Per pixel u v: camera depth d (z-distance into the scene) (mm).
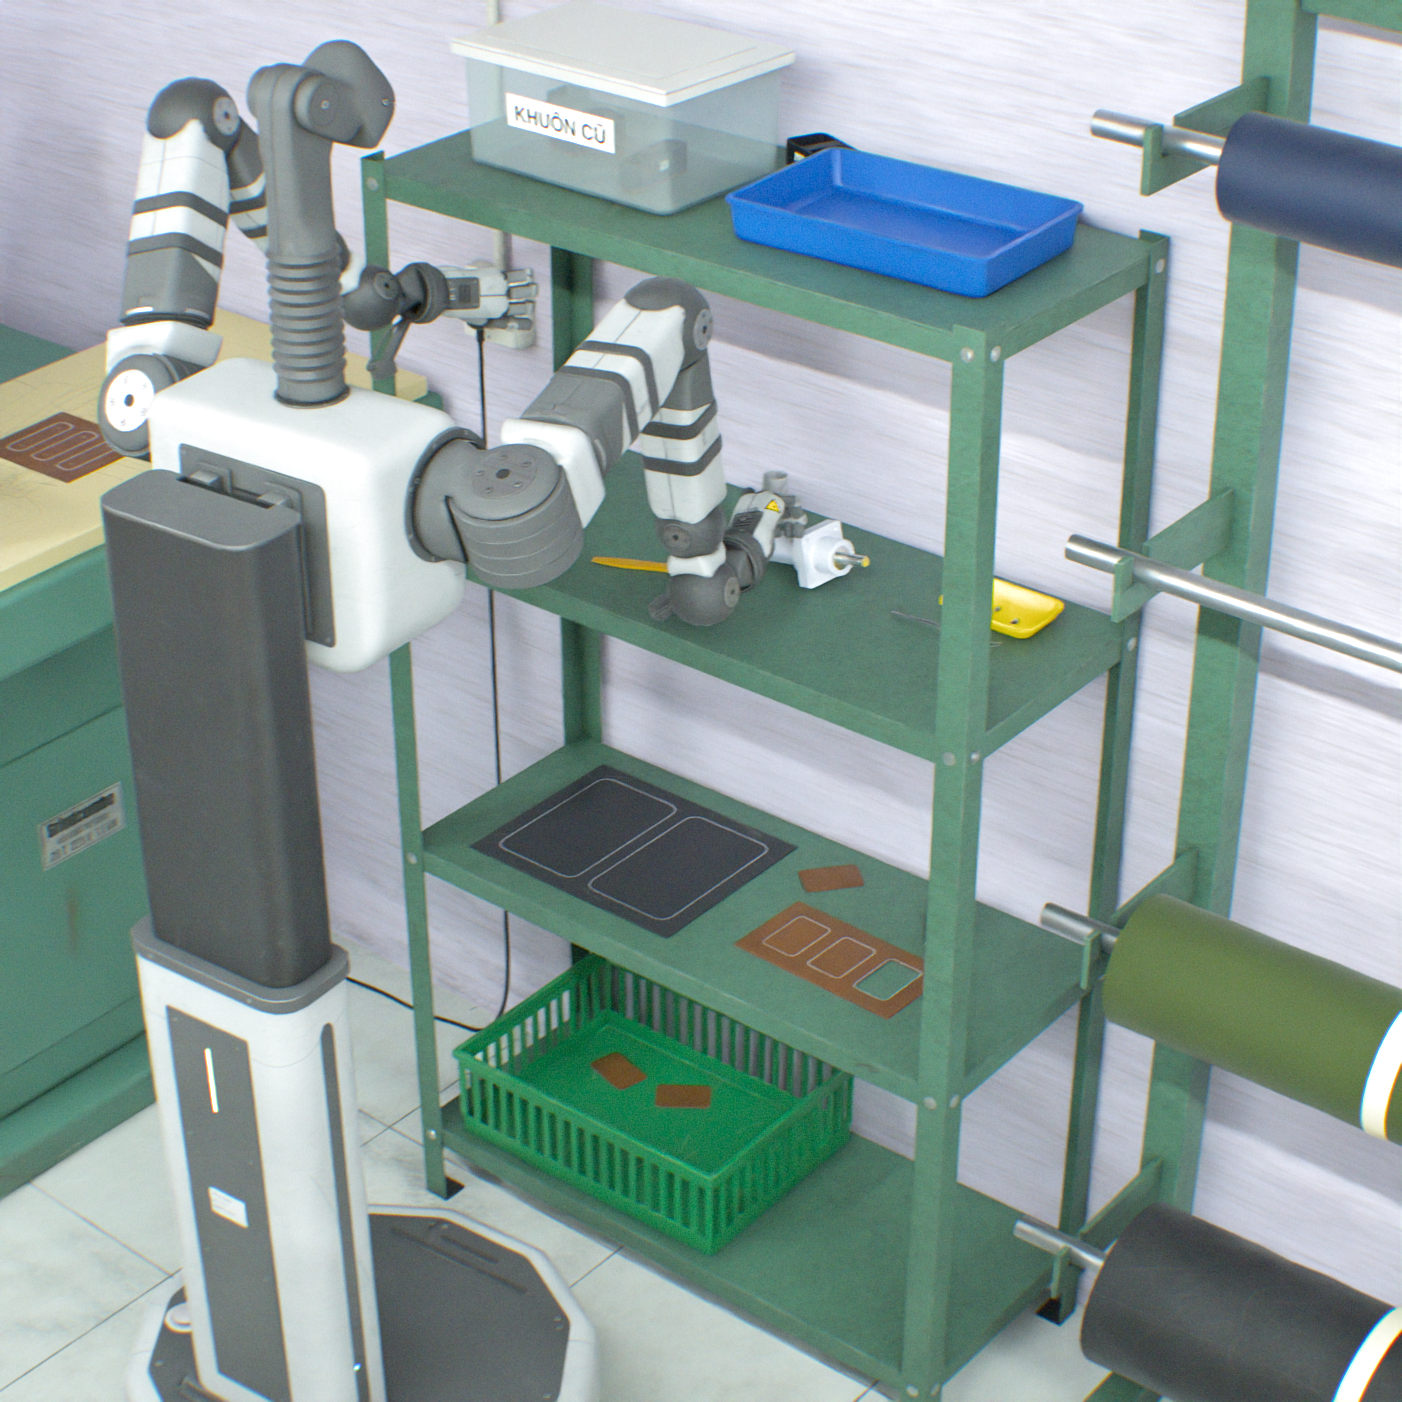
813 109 2928
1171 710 2932
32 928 3518
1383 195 2157
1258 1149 3089
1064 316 2572
